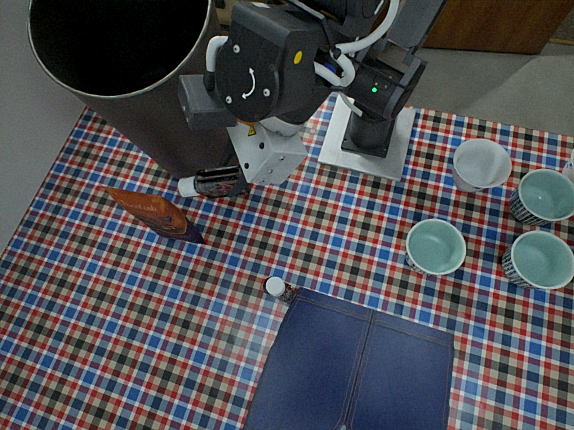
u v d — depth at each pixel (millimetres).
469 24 1659
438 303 539
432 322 530
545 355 503
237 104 268
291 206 612
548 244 518
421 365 510
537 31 1636
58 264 612
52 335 572
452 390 499
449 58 1797
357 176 620
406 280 554
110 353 555
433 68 1785
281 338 538
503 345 512
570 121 1625
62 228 634
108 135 694
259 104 257
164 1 520
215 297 570
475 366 506
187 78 300
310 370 520
